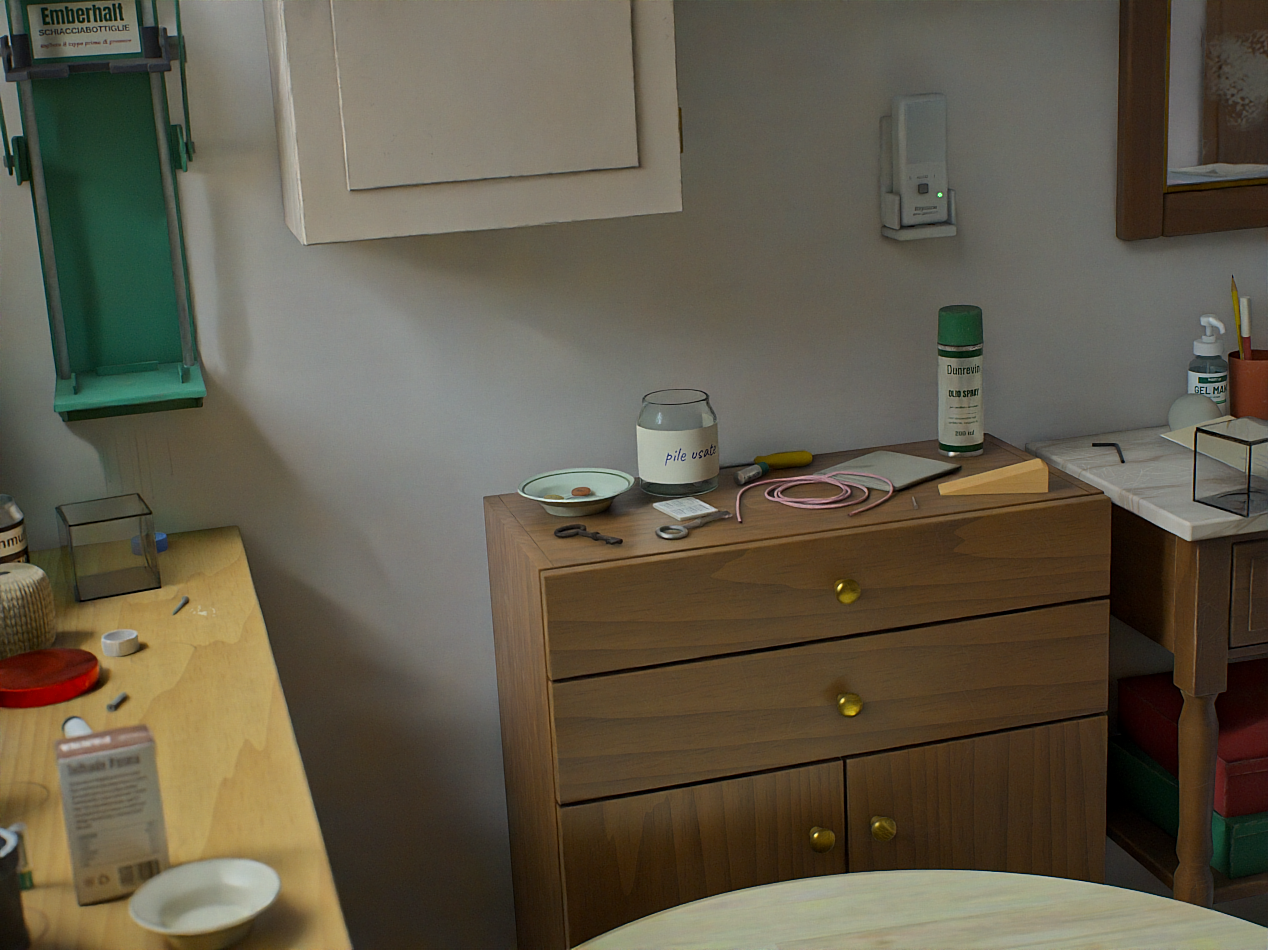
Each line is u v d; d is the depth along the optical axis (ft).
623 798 6.019
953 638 6.209
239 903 3.756
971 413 6.750
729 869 6.189
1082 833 6.546
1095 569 6.296
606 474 6.556
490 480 6.661
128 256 6.117
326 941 3.639
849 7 6.599
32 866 4.014
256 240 6.230
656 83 5.844
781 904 5.808
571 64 5.746
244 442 6.385
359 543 6.585
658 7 5.788
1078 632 6.339
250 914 3.587
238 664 5.129
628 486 6.378
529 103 5.740
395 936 6.996
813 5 6.561
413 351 6.470
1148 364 7.287
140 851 3.842
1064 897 5.759
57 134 5.965
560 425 6.683
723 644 5.980
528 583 5.984
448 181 5.731
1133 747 7.328
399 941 7.006
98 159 6.017
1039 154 6.940
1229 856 6.709
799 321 6.839
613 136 5.838
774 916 5.738
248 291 6.264
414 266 6.398
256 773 4.422
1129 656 7.595
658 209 5.946
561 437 6.695
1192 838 6.553
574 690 5.876
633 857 6.079
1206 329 7.139
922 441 7.041
